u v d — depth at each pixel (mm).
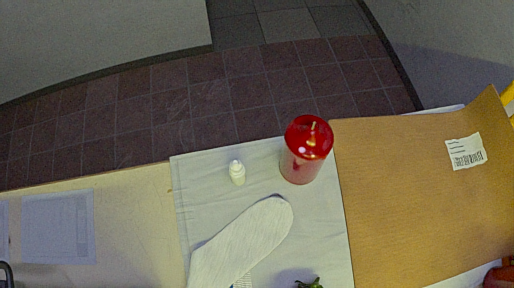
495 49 826
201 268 327
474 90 1006
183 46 1529
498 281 285
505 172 338
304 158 299
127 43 1391
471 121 405
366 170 390
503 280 275
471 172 386
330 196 379
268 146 407
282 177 390
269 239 354
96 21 1193
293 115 1460
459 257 335
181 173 390
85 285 320
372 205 370
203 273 325
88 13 1132
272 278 336
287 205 365
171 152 1373
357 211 367
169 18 1323
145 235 355
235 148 405
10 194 366
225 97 1500
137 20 1275
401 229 356
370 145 406
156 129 1421
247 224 361
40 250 334
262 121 1445
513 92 307
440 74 1216
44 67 1321
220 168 394
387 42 1618
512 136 319
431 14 1153
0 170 1300
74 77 1479
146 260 342
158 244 351
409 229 356
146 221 363
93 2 1088
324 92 1519
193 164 395
